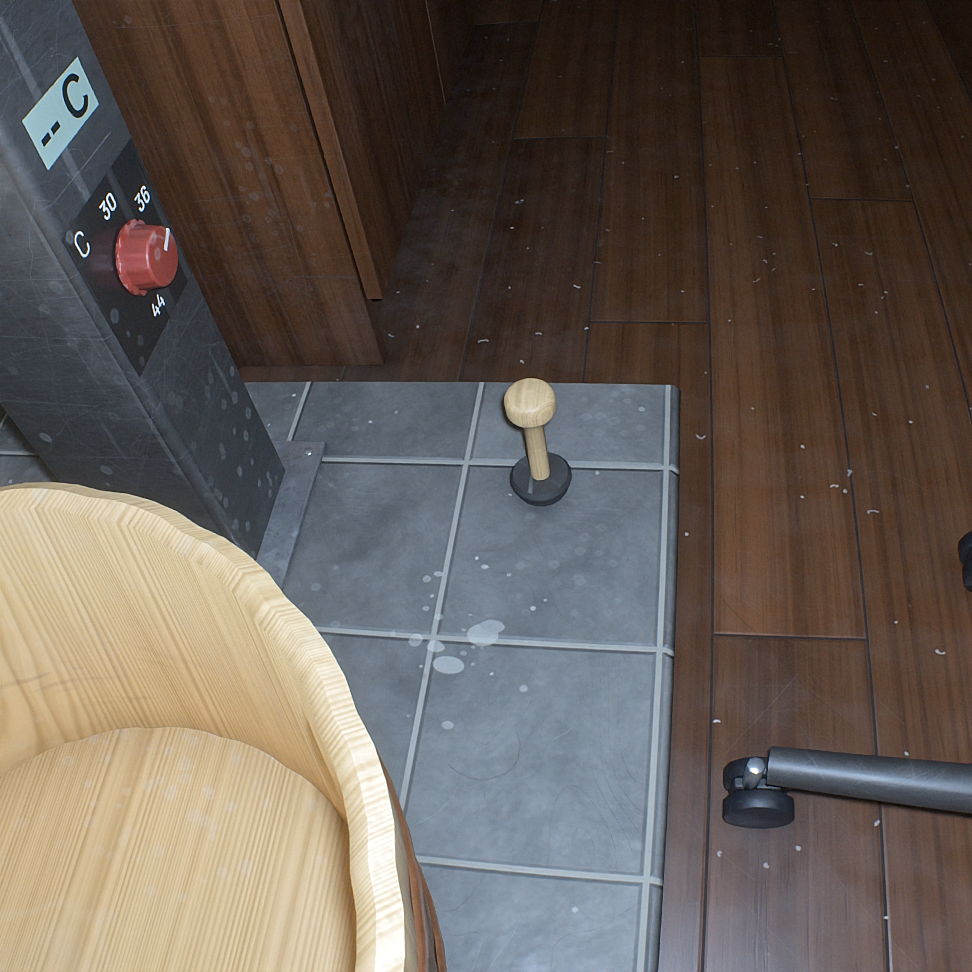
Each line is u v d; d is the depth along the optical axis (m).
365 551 0.673
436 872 0.526
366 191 0.798
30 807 0.547
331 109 0.704
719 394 0.852
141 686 0.537
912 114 1.099
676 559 0.641
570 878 0.514
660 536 0.648
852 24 1.259
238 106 0.704
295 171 0.750
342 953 0.474
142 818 0.535
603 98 1.196
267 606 0.367
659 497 0.669
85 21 0.652
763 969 0.554
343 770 0.324
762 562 0.739
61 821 0.539
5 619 0.486
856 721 0.646
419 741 0.579
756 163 1.066
